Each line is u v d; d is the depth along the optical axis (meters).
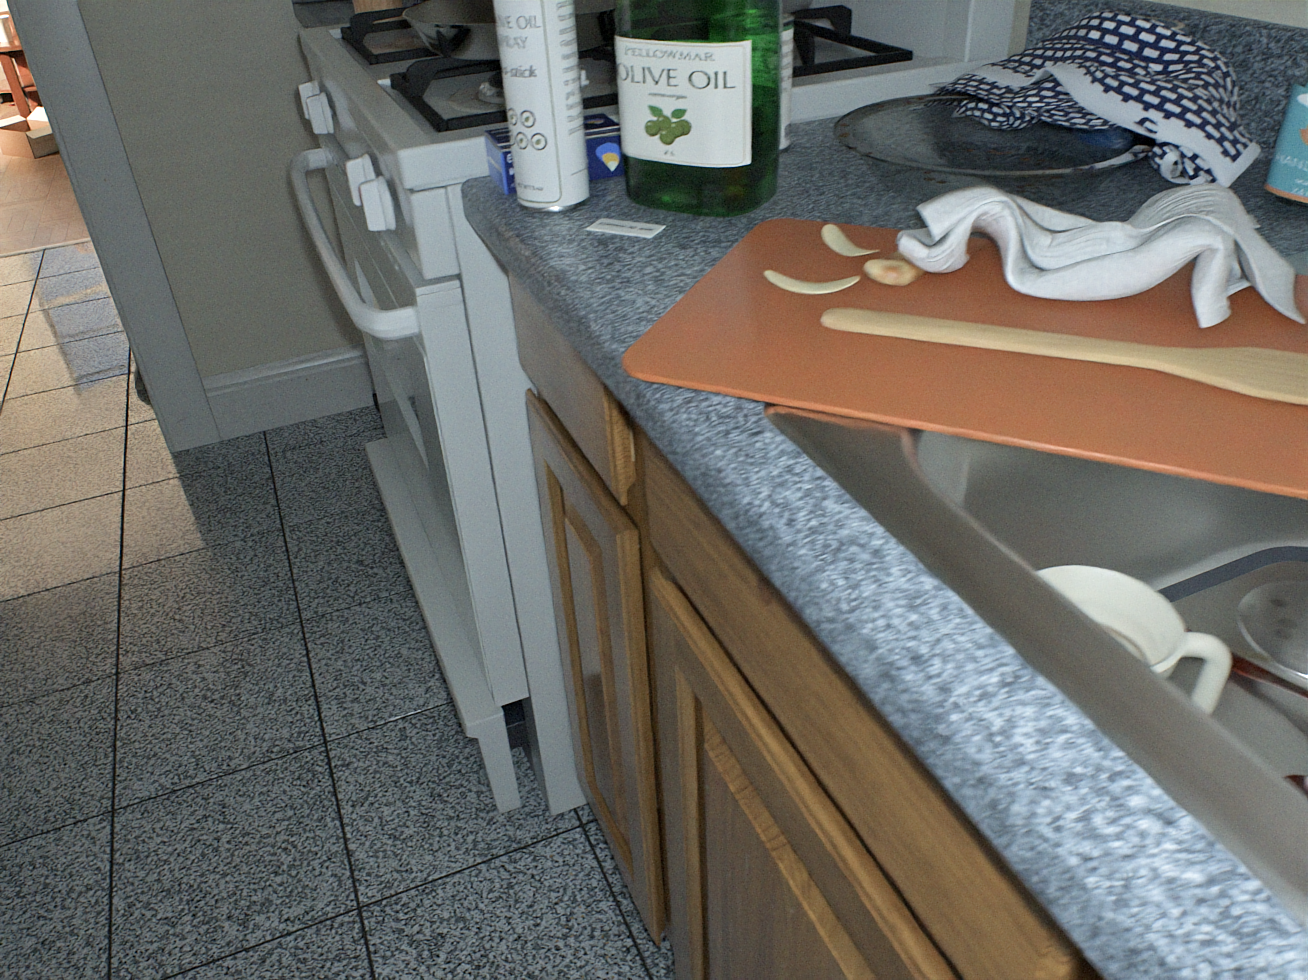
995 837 0.335
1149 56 0.807
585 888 1.323
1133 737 0.325
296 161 1.441
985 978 0.422
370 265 1.255
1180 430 0.469
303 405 2.394
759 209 0.778
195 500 2.150
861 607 0.393
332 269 1.084
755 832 0.664
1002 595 0.386
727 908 0.781
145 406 2.523
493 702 1.267
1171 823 0.301
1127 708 0.336
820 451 0.479
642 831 1.006
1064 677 0.350
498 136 0.849
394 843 1.397
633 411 0.586
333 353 2.369
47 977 1.250
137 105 1.958
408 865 1.366
